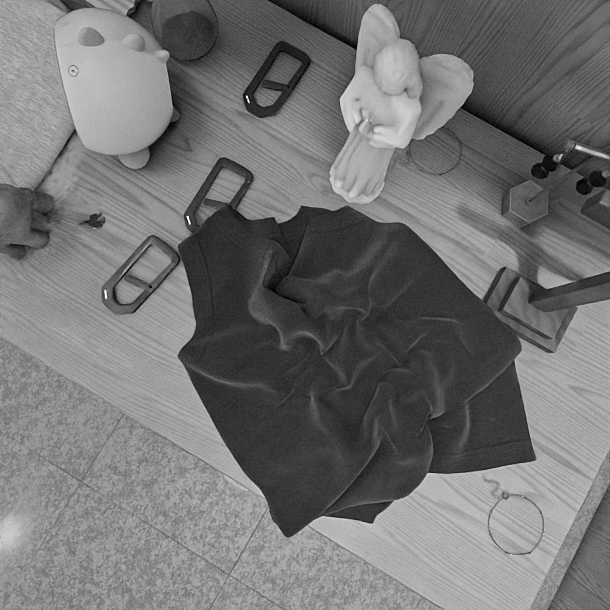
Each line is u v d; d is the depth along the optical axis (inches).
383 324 16.82
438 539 16.36
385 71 10.68
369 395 16.08
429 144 18.05
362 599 47.19
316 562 47.54
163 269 17.34
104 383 16.82
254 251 17.15
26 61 17.14
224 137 17.97
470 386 16.30
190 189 17.71
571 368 17.12
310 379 16.27
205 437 16.65
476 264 17.53
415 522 16.42
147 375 16.88
